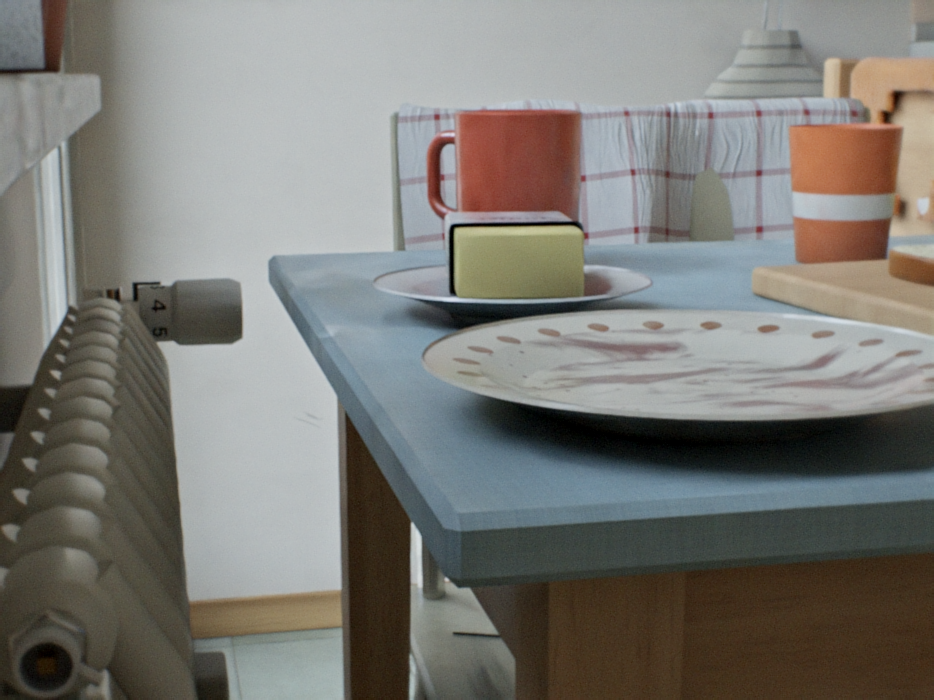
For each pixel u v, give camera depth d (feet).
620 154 3.779
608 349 1.983
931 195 4.321
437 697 3.282
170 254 7.262
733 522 1.414
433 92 7.384
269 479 7.563
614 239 3.795
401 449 1.630
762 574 1.613
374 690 3.267
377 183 7.407
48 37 3.344
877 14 7.786
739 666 1.628
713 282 2.837
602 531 1.388
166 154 7.174
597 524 1.386
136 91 7.094
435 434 1.667
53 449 1.965
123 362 2.628
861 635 1.652
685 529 1.405
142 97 7.104
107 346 2.732
